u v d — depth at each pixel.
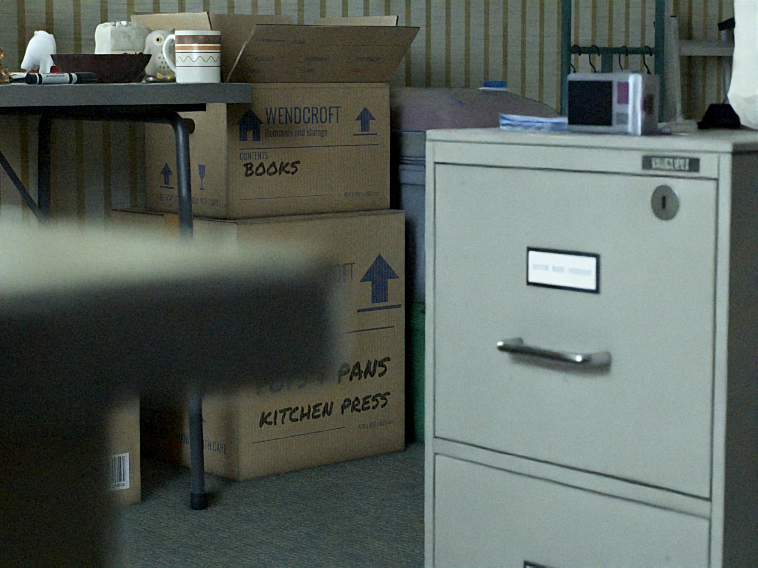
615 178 1.710
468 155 1.862
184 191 3.169
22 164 3.642
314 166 3.525
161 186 3.583
